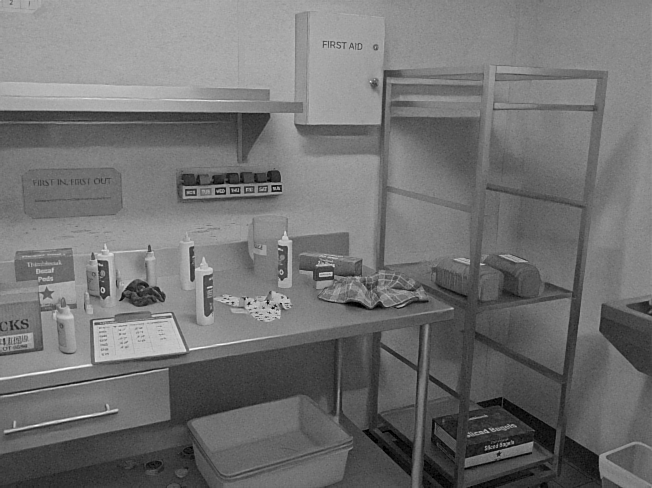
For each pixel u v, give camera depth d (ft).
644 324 6.477
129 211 7.018
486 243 9.440
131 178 6.951
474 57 8.624
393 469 7.308
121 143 6.826
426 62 8.304
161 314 5.951
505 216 9.492
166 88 6.873
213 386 7.941
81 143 6.648
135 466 7.218
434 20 8.221
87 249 6.906
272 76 7.414
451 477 7.437
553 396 9.289
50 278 5.955
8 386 4.626
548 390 9.368
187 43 6.907
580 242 7.305
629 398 8.116
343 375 8.796
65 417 4.887
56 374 4.761
